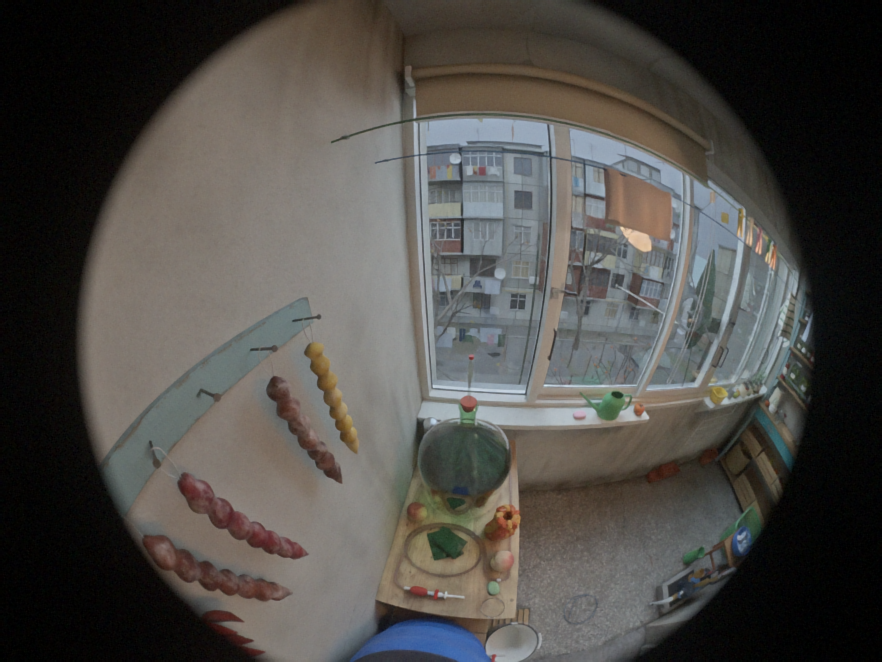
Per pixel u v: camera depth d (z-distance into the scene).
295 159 0.187
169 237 0.067
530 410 0.935
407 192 0.619
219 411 0.137
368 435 0.490
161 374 0.074
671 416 0.852
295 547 0.151
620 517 0.949
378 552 0.468
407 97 0.431
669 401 0.809
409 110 0.461
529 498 1.305
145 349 0.058
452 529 0.643
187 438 0.092
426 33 0.237
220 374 0.135
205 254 0.112
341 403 0.305
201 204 0.089
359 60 0.179
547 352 0.818
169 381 0.082
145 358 0.058
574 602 0.506
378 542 0.480
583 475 1.210
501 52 0.274
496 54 0.283
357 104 0.255
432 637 0.194
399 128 0.467
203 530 0.067
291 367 0.256
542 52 0.237
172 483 0.058
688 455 1.032
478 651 0.158
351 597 0.266
